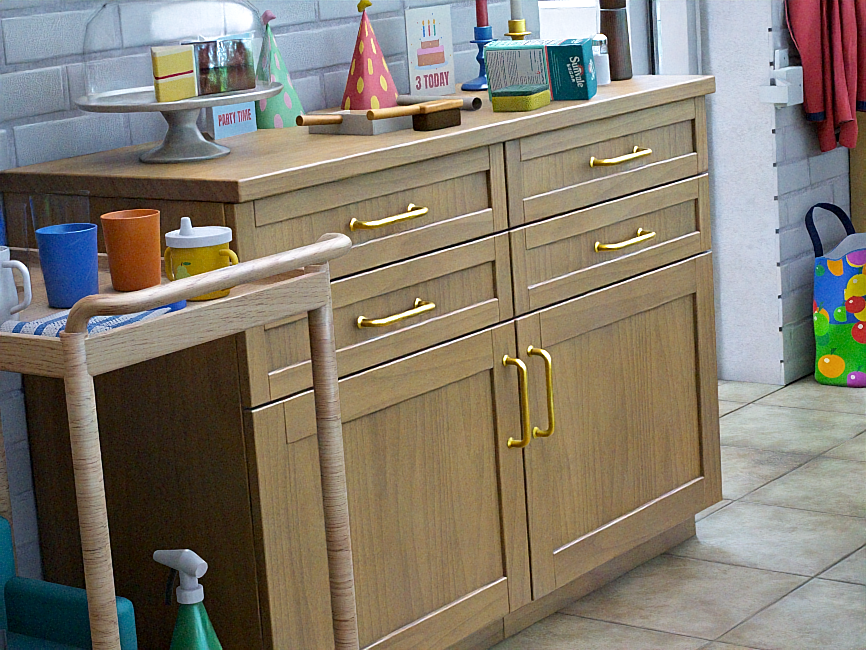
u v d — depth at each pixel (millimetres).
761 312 4838
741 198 4810
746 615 3370
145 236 2545
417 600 3060
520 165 3179
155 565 2905
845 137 4770
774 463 4214
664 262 3531
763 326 4842
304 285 2450
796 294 4854
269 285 2413
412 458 3027
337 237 2420
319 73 3471
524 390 3165
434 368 3041
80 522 2221
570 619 3407
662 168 3505
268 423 2762
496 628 3314
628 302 3447
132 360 2237
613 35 3588
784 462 4217
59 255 2459
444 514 3098
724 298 4890
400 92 3640
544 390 3284
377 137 3015
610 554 3456
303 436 2820
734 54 4747
